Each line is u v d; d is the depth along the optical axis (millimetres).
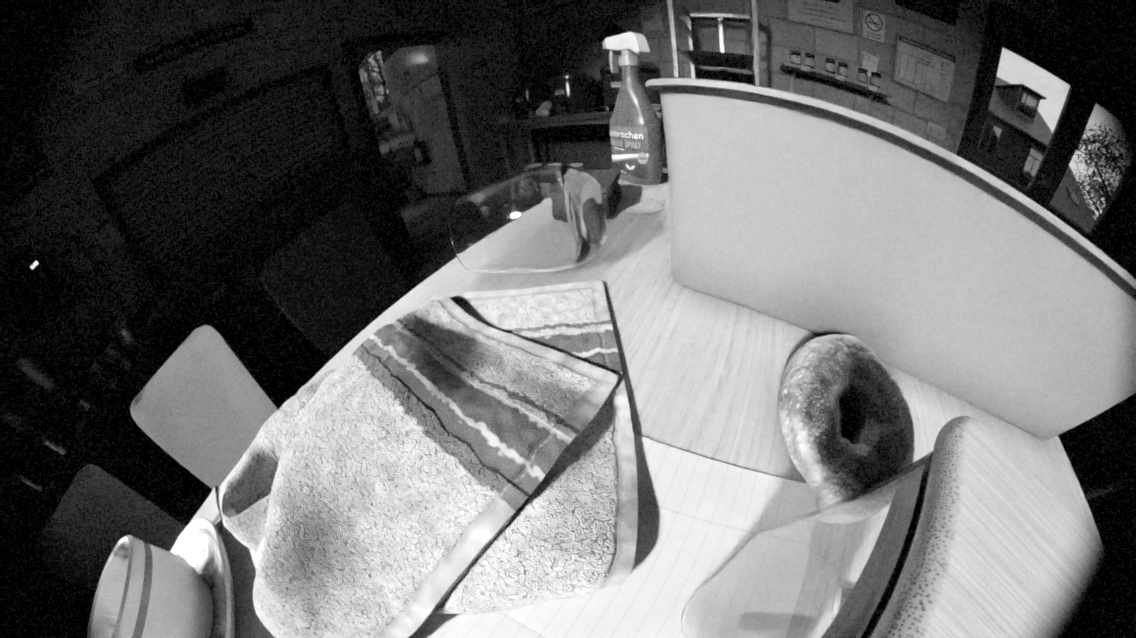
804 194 104
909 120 491
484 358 155
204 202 743
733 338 162
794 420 93
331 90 1239
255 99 762
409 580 63
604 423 128
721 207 143
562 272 240
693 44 1087
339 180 1470
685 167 140
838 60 600
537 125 1601
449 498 88
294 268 438
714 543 79
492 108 2109
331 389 104
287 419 96
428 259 2002
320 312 507
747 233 143
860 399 85
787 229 123
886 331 103
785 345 150
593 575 68
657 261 238
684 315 184
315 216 1594
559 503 90
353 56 1162
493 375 140
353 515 72
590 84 1440
